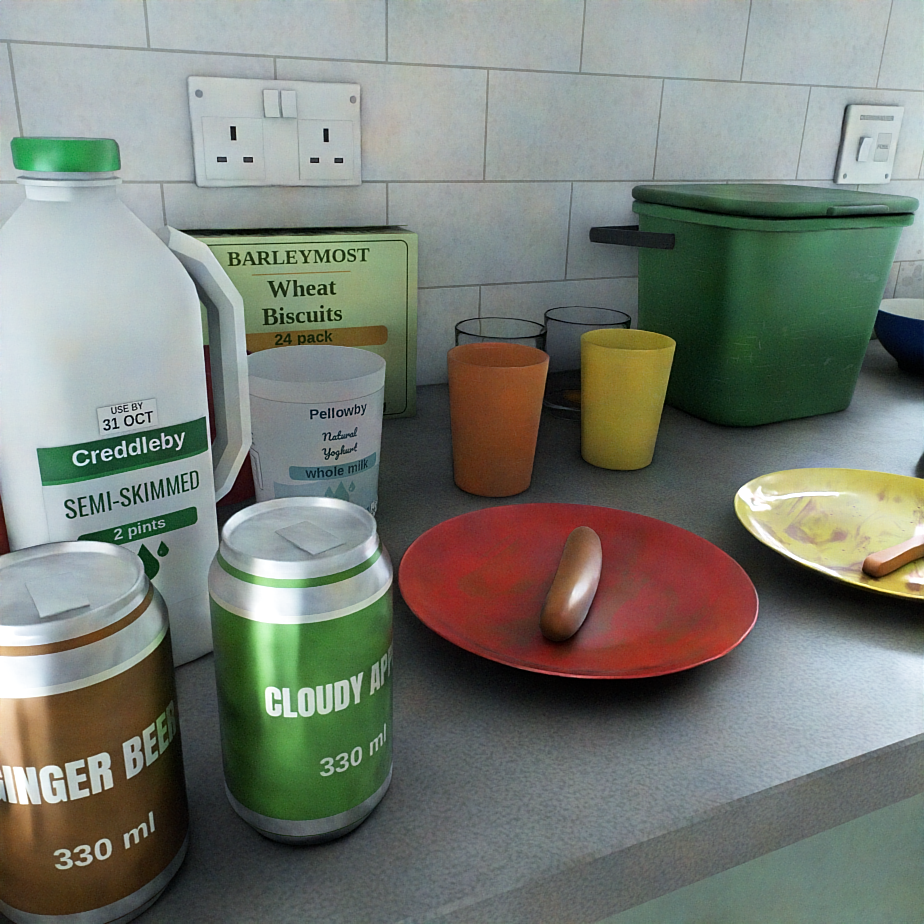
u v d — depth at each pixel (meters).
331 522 0.328
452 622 0.468
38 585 0.277
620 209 0.937
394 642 0.469
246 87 0.736
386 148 0.811
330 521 0.329
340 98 0.770
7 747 0.260
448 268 0.877
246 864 0.329
